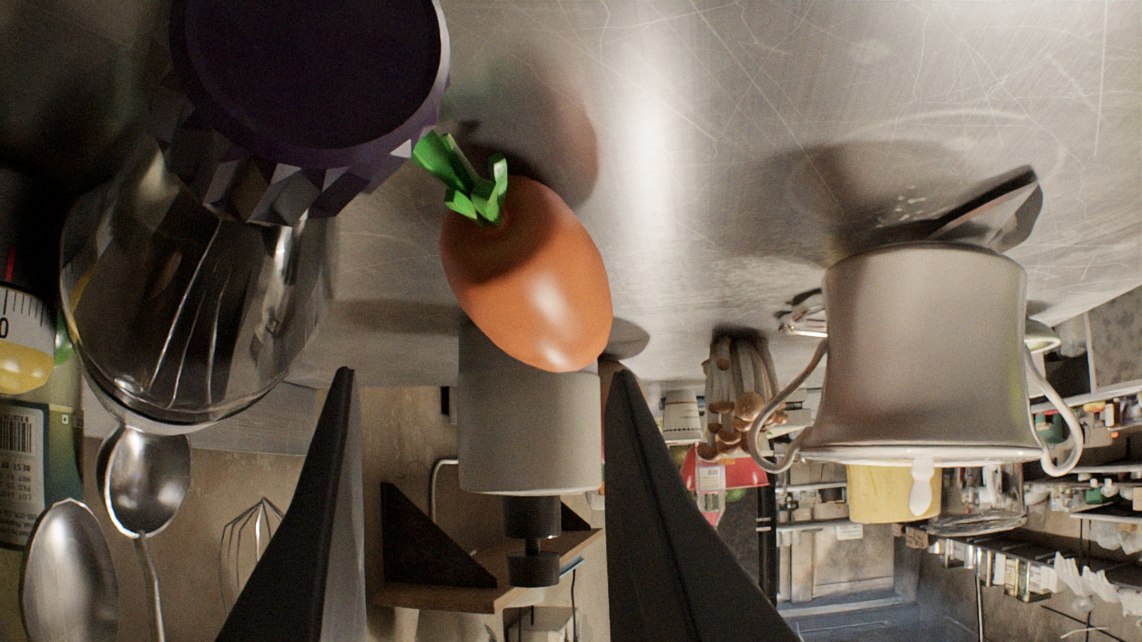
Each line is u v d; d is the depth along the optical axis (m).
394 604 0.757
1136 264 0.280
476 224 0.170
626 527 0.112
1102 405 2.816
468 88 0.140
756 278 0.301
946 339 0.212
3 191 0.134
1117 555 3.159
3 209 0.134
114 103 0.124
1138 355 1.613
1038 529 4.388
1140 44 0.104
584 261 0.186
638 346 0.468
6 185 0.135
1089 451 3.683
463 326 0.386
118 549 0.388
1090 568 3.190
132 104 0.126
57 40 0.096
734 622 0.087
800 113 0.153
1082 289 0.336
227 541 0.527
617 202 0.209
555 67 0.134
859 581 8.630
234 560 0.532
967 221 0.205
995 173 0.182
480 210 0.161
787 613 8.322
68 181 0.158
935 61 0.126
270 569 0.081
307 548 0.085
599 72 0.136
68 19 0.091
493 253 0.170
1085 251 0.260
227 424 0.528
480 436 0.351
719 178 0.192
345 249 0.242
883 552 8.691
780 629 0.087
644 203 0.210
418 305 0.333
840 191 0.201
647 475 0.104
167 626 0.422
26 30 0.089
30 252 0.144
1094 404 2.846
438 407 1.093
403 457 0.940
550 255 0.172
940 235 0.220
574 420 0.356
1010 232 0.223
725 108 0.152
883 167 0.182
